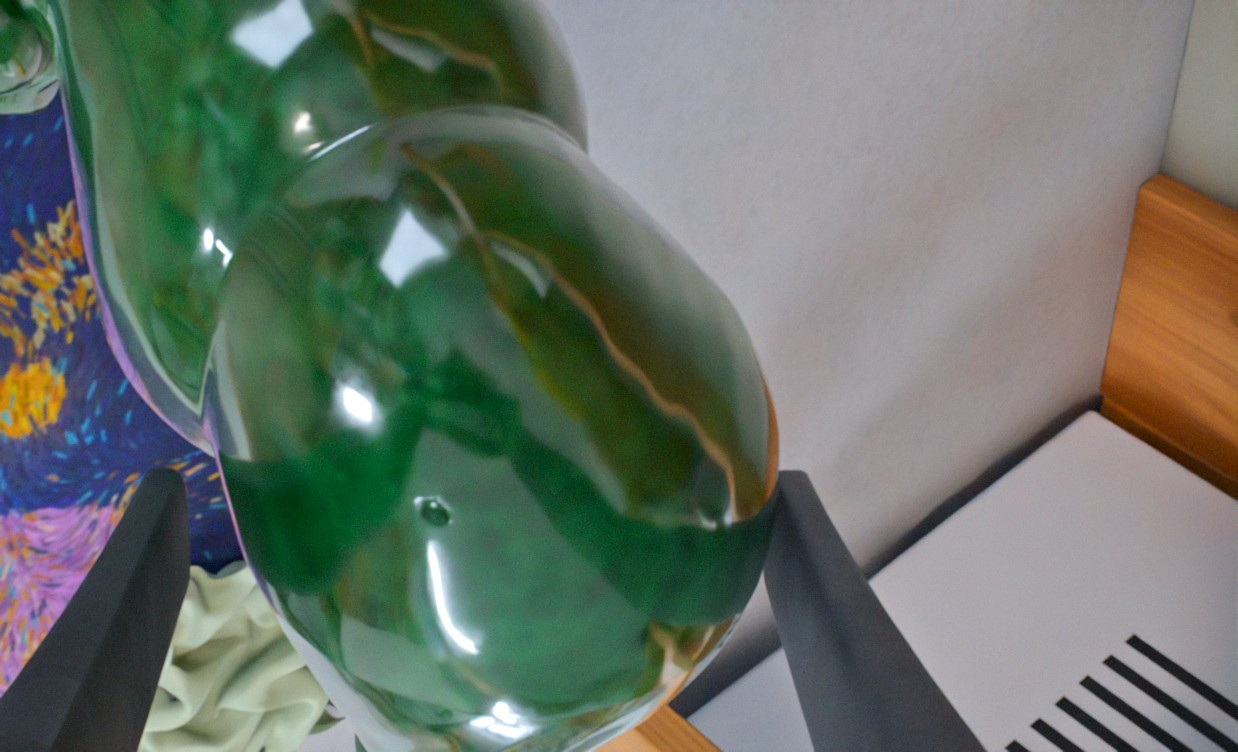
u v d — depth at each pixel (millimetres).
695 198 650
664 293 138
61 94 144
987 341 864
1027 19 741
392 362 125
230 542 572
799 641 147
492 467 127
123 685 132
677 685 148
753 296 708
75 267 476
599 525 132
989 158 778
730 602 146
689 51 607
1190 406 934
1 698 120
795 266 717
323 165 129
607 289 132
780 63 644
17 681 122
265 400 132
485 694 139
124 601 136
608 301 131
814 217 709
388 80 131
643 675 142
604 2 567
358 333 126
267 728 621
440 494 128
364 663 140
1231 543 878
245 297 131
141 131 133
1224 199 878
